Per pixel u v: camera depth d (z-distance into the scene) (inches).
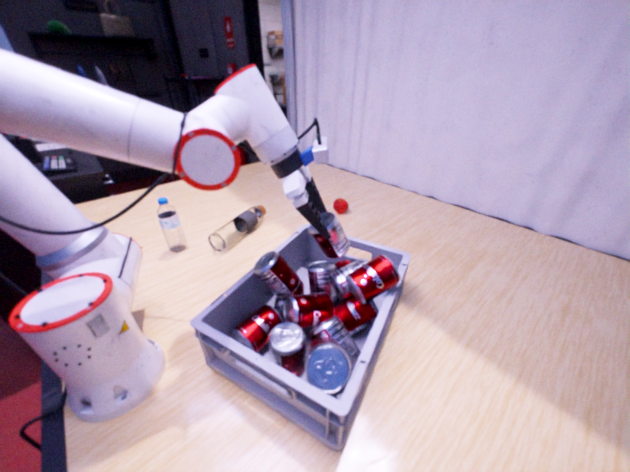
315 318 20.04
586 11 26.89
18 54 105.14
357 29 46.11
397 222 38.96
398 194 47.82
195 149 12.27
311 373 14.34
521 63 32.08
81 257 17.38
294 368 18.12
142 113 11.40
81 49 115.67
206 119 14.42
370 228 37.52
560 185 33.20
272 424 16.72
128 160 12.18
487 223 38.56
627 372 19.46
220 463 15.06
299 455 15.36
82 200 48.19
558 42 29.00
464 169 40.96
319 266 24.13
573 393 18.22
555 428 16.44
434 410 17.35
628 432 16.24
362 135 52.62
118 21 113.33
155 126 11.60
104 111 10.66
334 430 15.39
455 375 19.34
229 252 32.71
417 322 23.44
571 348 21.17
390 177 51.45
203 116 15.42
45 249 16.58
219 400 17.96
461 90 37.79
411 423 16.72
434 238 35.18
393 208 42.95
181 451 15.55
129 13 120.89
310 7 51.55
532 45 30.80
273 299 25.75
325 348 14.71
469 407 17.50
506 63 32.92
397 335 22.30
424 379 19.10
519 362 20.17
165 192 49.22
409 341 21.80
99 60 120.66
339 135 57.40
